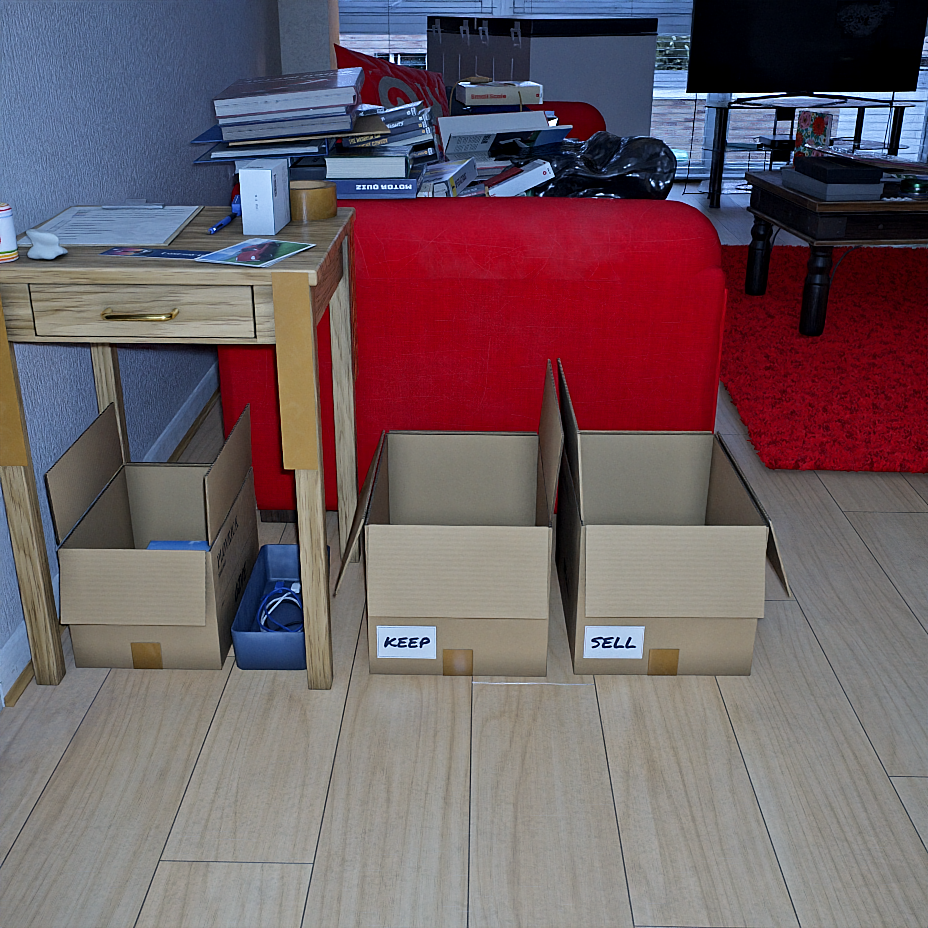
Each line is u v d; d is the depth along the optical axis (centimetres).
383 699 166.9
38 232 146.5
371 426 206.7
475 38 501.3
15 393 149.9
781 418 270.7
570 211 195.4
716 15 539.1
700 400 203.2
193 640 171.9
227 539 177.0
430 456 199.0
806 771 151.6
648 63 501.5
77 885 131.7
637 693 168.5
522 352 200.4
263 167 161.2
